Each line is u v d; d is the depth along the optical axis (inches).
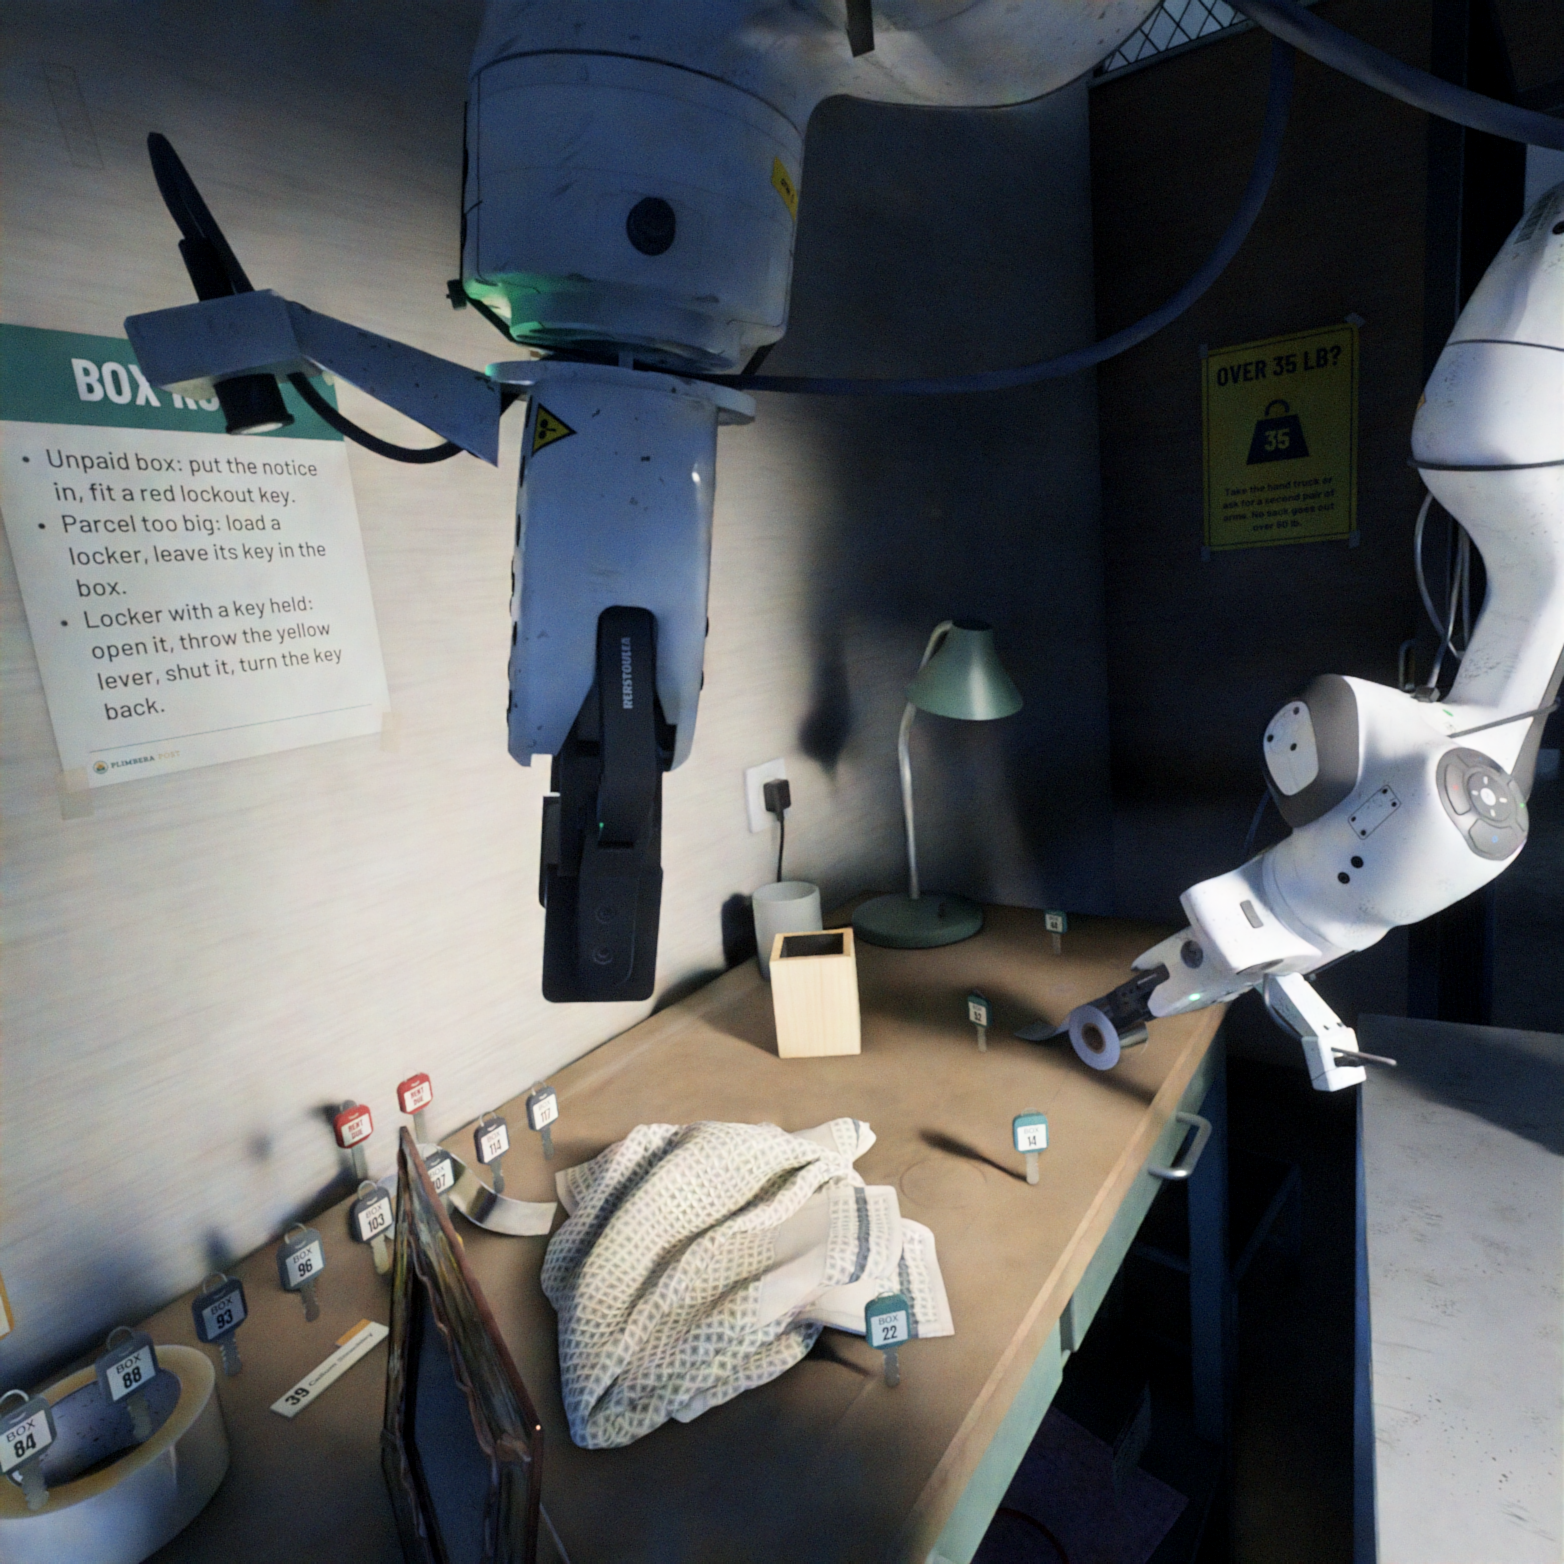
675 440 9.74
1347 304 80.61
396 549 34.46
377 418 33.74
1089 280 89.98
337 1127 27.28
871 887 61.69
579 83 8.98
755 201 9.72
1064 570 87.23
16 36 25.41
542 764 40.04
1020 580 79.32
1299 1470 58.93
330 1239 30.61
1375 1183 30.20
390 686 34.43
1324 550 85.08
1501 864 23.62
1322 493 84.21
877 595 61.17
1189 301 8.65
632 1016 44.73
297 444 31.45
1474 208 54.75
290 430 31.26
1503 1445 21.39
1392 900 24.86
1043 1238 27.44
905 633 64.21
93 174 26.84
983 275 71.97
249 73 30.04
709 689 48.39
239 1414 24.12
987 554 74.07
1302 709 27.29
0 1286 21.20
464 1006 37.35
